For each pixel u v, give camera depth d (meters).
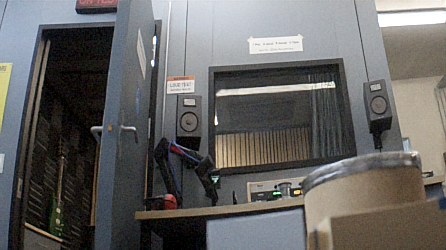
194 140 2.489
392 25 5.359
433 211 0.791
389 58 6.086
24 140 2.439
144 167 2.449
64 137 4.321
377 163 1.144
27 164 2.426
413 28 5.510
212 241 0.711
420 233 0.763
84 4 2.933
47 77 3.995
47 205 3.693
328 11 3.333
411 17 5.154
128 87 1.971
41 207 3.569
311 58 3.102
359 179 1.128
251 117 5.436
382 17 5.067
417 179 1.196
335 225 0.735
